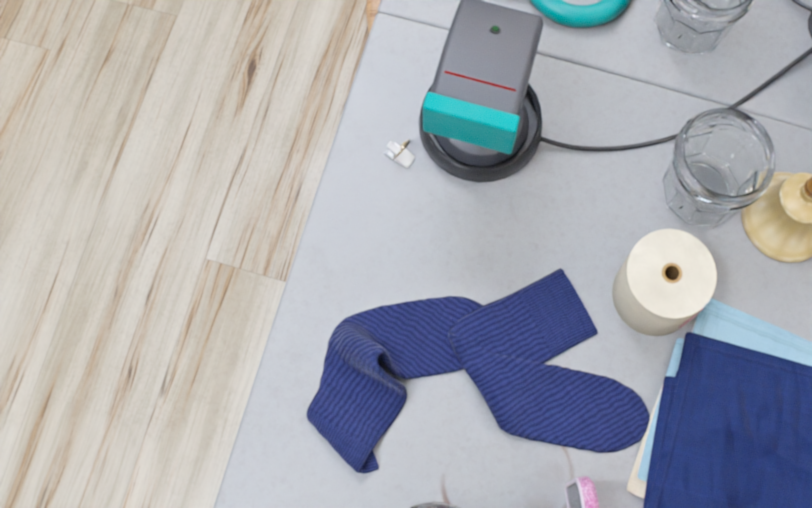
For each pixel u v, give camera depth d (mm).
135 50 1796
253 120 1756
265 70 1783
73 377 1628
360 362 857
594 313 900
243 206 1712
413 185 934
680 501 841
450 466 862
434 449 867
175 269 1681
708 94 961
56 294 1668
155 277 1677
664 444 854
